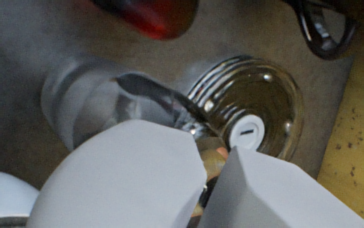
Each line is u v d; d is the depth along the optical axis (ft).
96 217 0.281
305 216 0.367
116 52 1.186
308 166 1.676
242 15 1.322
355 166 1.615
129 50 1.200
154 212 0.303
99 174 0.318
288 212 0.362
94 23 1.133
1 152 1.138
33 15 1.062
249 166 0.413
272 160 0.446
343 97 1.624
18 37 1.063
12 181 1.034
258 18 1.351
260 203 0.368
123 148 0.363
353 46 1.242
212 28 1.291
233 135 1.395
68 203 0.282
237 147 0.443
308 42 1.306
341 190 1.656
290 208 0.370
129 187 0.317
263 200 0.366
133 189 0.316
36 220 0.269
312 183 0.431
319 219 0.371
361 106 1.584
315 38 1.306
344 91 1.620
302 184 0.421
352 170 1.623
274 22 1.382
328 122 1.644
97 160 0.333
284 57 1.447
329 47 1.298
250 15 1.334
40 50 1.096
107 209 0.290
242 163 0.414
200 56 1.305
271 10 1.362
